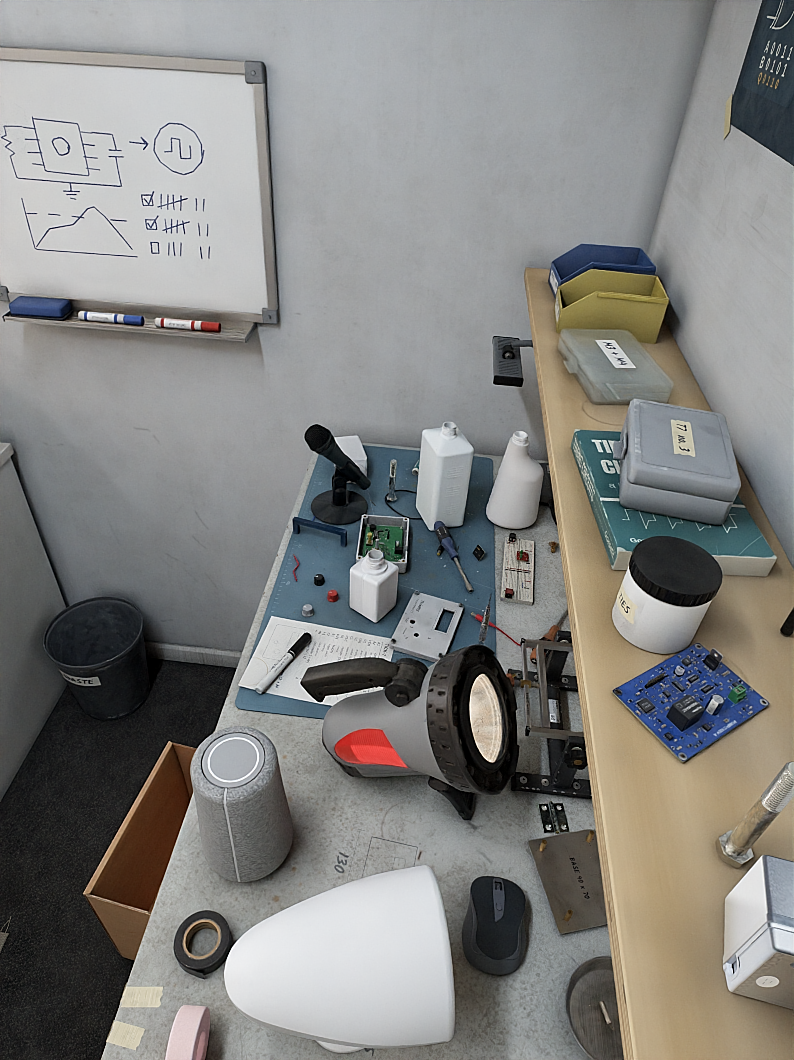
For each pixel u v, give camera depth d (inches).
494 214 48.42
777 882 13.77
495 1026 27.52
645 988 14.37
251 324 54.85
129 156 47.71
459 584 47.37
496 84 43.38
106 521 70.93
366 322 54.48
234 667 83.82
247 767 27.73
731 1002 14.23
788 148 28.88
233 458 64.25
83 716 77.23
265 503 67.37
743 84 34.31
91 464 66.30
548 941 30.13
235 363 57.89
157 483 67.04
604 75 42.50
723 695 20.39
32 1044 53.54
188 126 46.16
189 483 66.66
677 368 38.01
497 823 34.27
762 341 29.76
